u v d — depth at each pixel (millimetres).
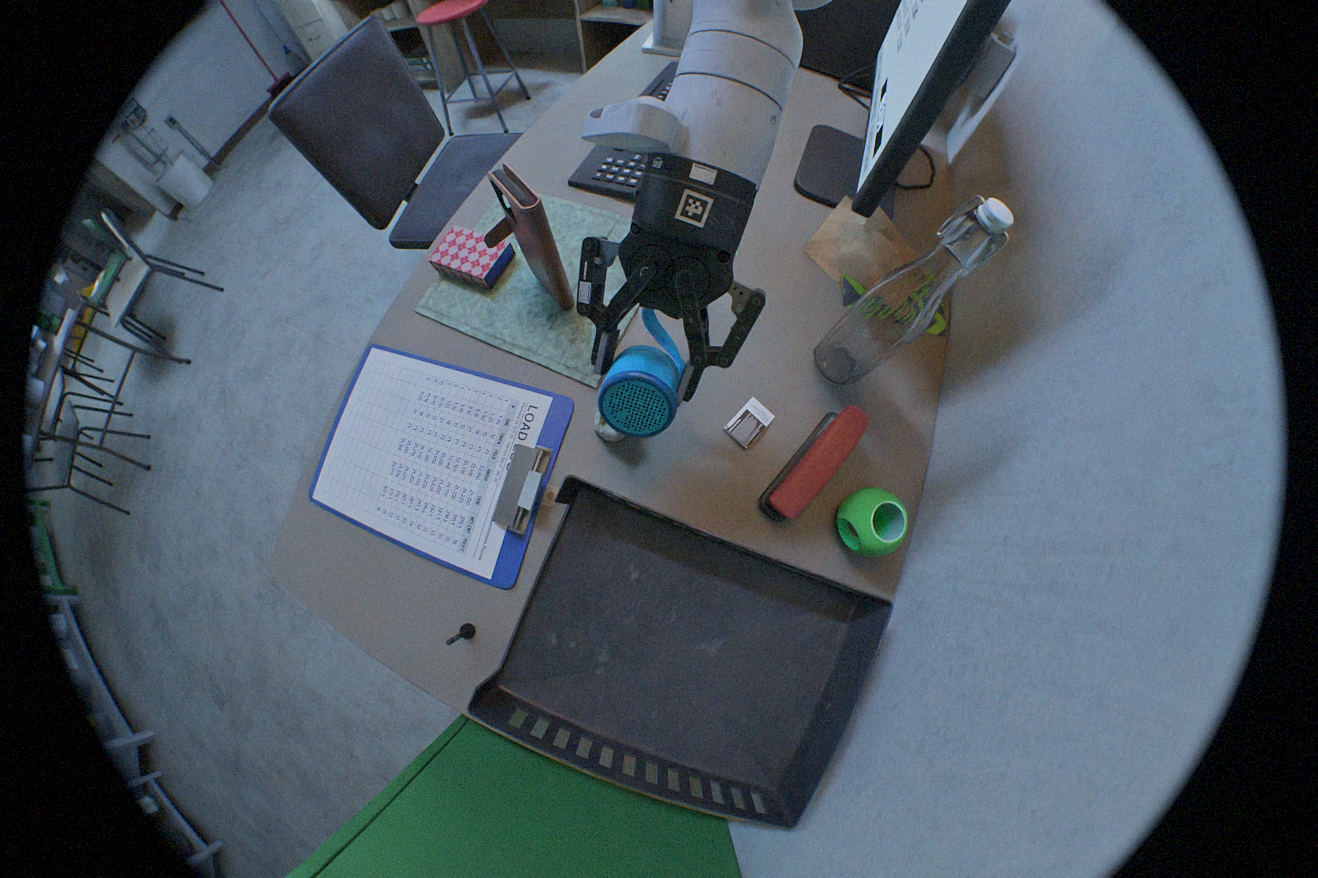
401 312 447
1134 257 166
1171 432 129
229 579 1020
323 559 373
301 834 777
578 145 519
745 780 322
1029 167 311
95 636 841
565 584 371
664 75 558
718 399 421
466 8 925
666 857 336
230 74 1275
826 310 450
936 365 436
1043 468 240
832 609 366
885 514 361
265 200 1484
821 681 348
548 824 336
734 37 139
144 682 843
